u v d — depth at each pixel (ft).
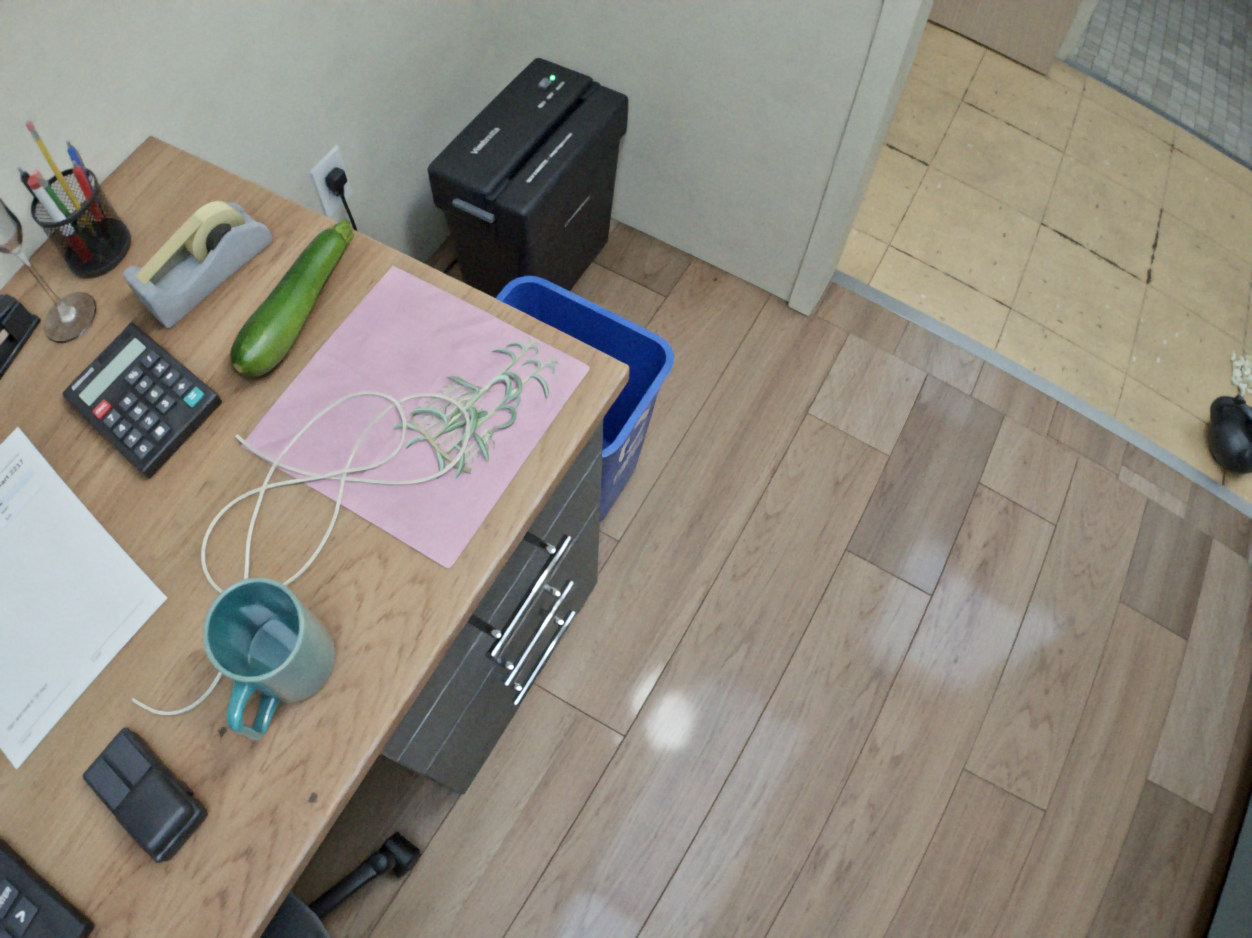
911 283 5.934
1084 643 4.873
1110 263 6.131
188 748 2.202
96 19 2.621
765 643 4.848
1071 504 5.258
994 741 4.626
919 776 4.546
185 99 3.247
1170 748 4.591
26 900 1.917
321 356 2.717
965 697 4.735
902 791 4.511
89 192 2.605
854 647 4.849
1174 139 6.857
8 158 2.597
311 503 2.515
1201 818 4.402
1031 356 5.721
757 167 4.946
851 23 3.791
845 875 4.320
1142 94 7.101
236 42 3.323
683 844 4.382
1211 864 4.278
